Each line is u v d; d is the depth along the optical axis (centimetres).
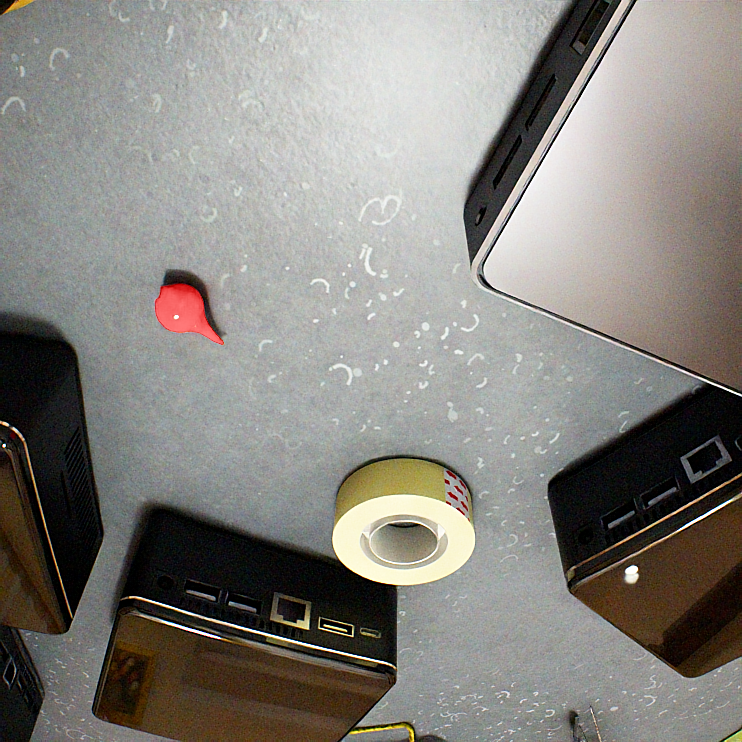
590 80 14.8
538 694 37.4
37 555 20.0
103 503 25.8
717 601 24.6
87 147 18.0
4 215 18.7
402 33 17.4
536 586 31.1
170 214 19.5
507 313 22.6
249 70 17.4
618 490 24.4
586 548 23.5
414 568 26.6
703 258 17.7
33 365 19.9
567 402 24.9
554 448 26.2
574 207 16.5
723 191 16.6
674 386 25.0
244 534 27.4
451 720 38.4
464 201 20.2
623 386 24.8
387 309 22.0
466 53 17.8
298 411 24.0
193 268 20.5
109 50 16.6
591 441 26.2
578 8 16.8
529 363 23.8
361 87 18.1
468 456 26.0
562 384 24.5
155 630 22.7
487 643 33.6
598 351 23.8
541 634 33.6
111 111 17.5
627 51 14.5
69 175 18.4
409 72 18.0
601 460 26.0
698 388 25.2
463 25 17.4
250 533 27.4
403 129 18.8
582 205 16.5
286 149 18.8
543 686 36.9
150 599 22.7
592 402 25.1
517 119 18.3
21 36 16.0
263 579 26.1
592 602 23.6
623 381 24.7
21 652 30.9
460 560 26.5
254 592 25.4
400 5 16.9
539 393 24.6
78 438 22.6
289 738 28.2
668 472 23.5
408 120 18.7
